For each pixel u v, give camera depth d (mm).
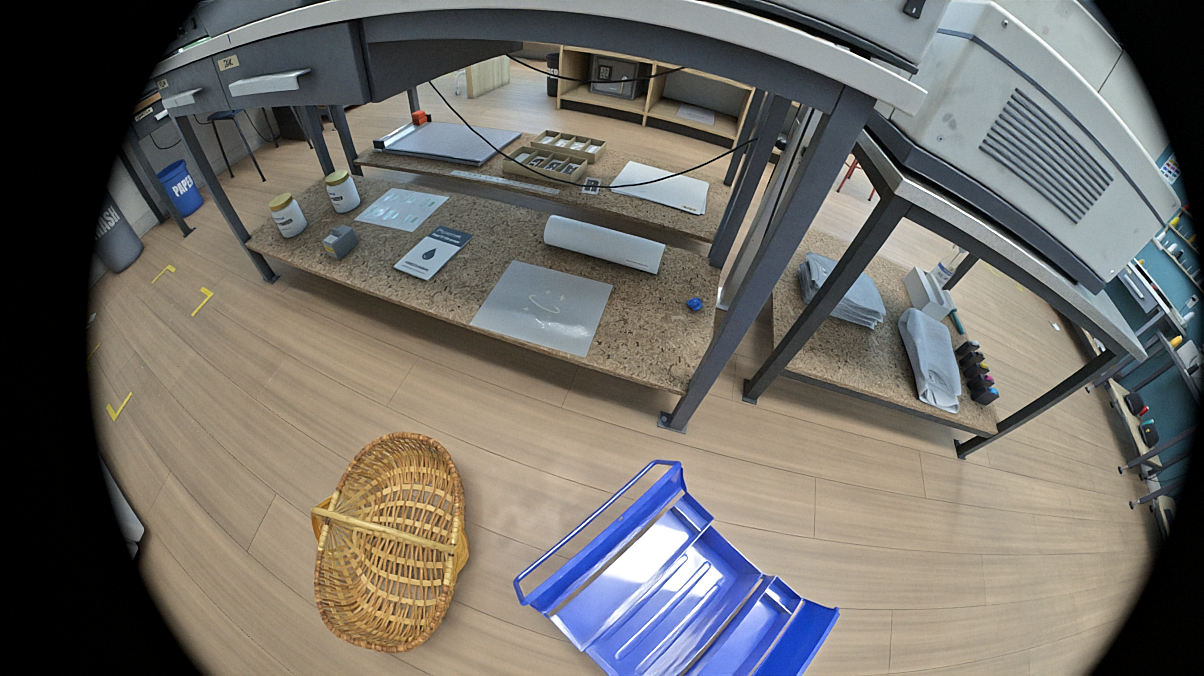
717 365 681
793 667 444
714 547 745
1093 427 1316
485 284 880
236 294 894
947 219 455
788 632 526
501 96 2366
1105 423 1378
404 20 294
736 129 2298
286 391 759
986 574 748
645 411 963
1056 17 231
